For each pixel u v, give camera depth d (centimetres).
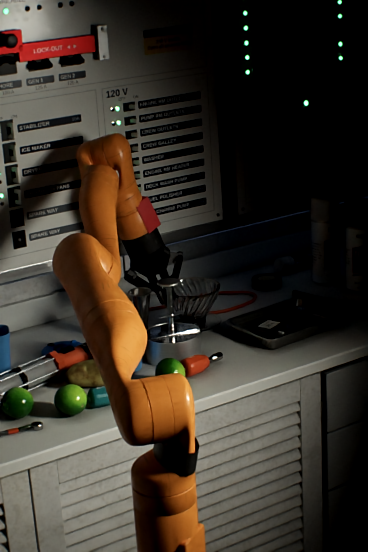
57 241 220.4
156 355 211.7
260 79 237.3
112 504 195.5
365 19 248.8
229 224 242.9
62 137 215.3
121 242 228.5
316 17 241.2
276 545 219.3
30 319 235.6
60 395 191.8
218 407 201.8
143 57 220.6
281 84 240.6
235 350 217.7
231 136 239.0
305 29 240.4
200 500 206.0
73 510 190.7
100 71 216.2
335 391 216.9
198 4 224.4
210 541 209.3
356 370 218.6
